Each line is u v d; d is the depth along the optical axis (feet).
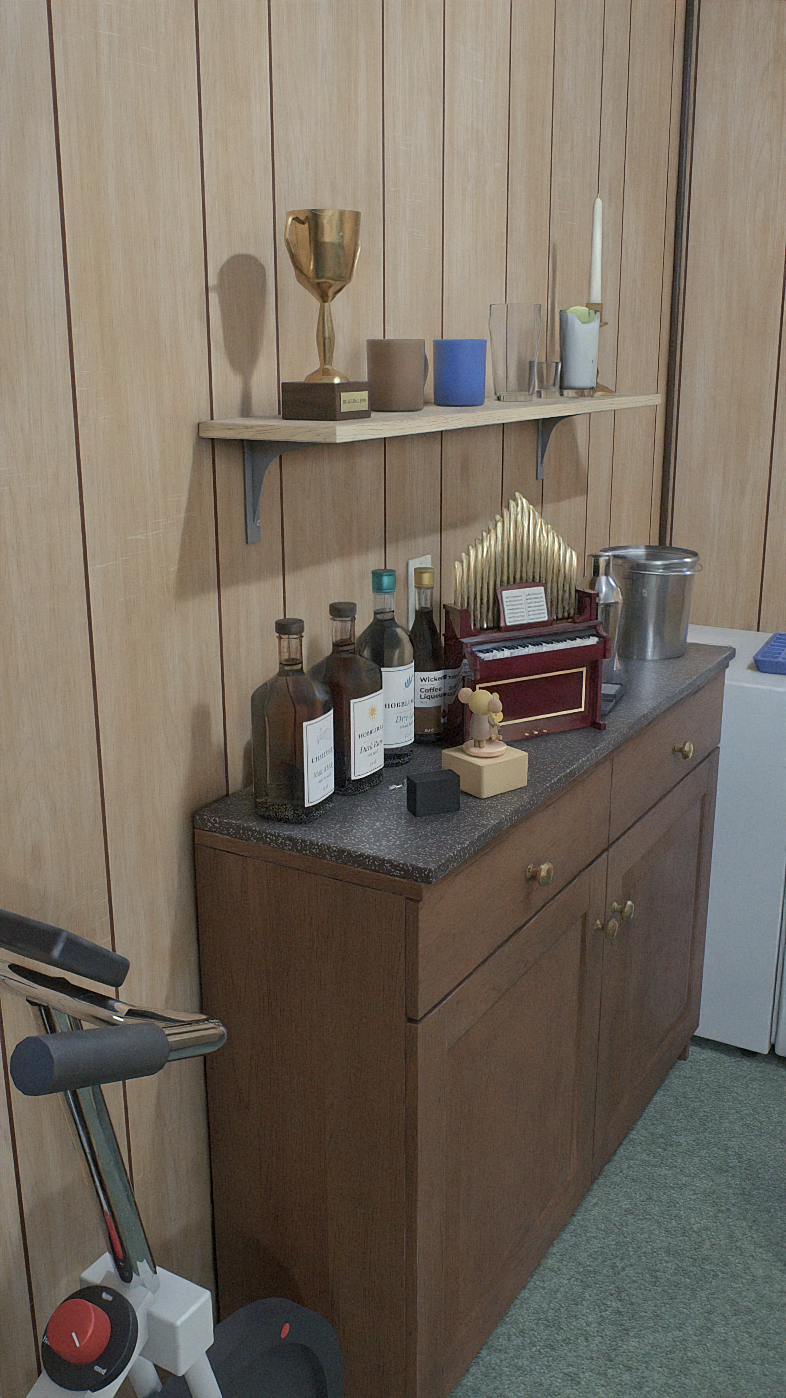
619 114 8.028
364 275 5.722
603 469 8.628
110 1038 2.306
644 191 8.588
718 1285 6.596
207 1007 5.330
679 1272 6.693
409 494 6.357
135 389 4.529
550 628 5.948
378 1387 5.356
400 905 4.657
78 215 4.173
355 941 4.812
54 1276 4.808
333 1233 5.267
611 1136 7.180
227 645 5.217
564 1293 6.549
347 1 5.311
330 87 5.293
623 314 8.558
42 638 4.303
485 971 5.248
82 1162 3.373
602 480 8.640
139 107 4.344
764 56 8.657
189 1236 5.567
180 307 4.676
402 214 5.930
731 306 9.187
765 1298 6.500
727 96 8.847
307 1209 5.313
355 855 4.710
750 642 9.117
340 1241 5.256
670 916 7.614
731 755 8.165
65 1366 3.438
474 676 5.675
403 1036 4.803
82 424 4.326
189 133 4.583
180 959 5.233
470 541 7.022
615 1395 5.896
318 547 5.705
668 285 9.261
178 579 4.886
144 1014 2.936
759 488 9.401
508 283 6.990
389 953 4.739
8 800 4.270
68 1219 4.835
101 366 4.365
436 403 5.971
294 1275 5.459
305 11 5.072
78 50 4.068
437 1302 5.299
